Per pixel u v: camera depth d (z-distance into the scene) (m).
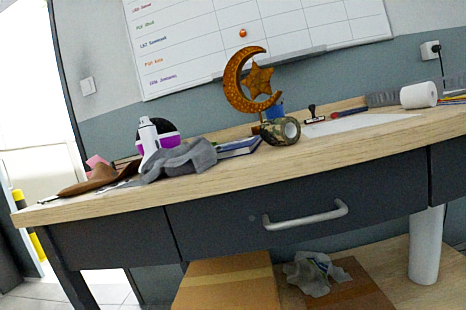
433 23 0.724
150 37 0.847
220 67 0.841
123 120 0.932
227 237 0.320
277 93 0.573
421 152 0.269
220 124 0.892
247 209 0.309
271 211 0.305
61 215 0.312
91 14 0.864
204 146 0.352
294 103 0.848
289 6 0.774
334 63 0.805
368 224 0.294
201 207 0.315
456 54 0.732
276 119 0.341
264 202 0.304
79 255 0.360
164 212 0.325
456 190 0.271
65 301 1.193
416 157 0.271
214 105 0.881
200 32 0.825
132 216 0.331
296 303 0.688
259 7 0.786
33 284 1.439
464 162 0.263
